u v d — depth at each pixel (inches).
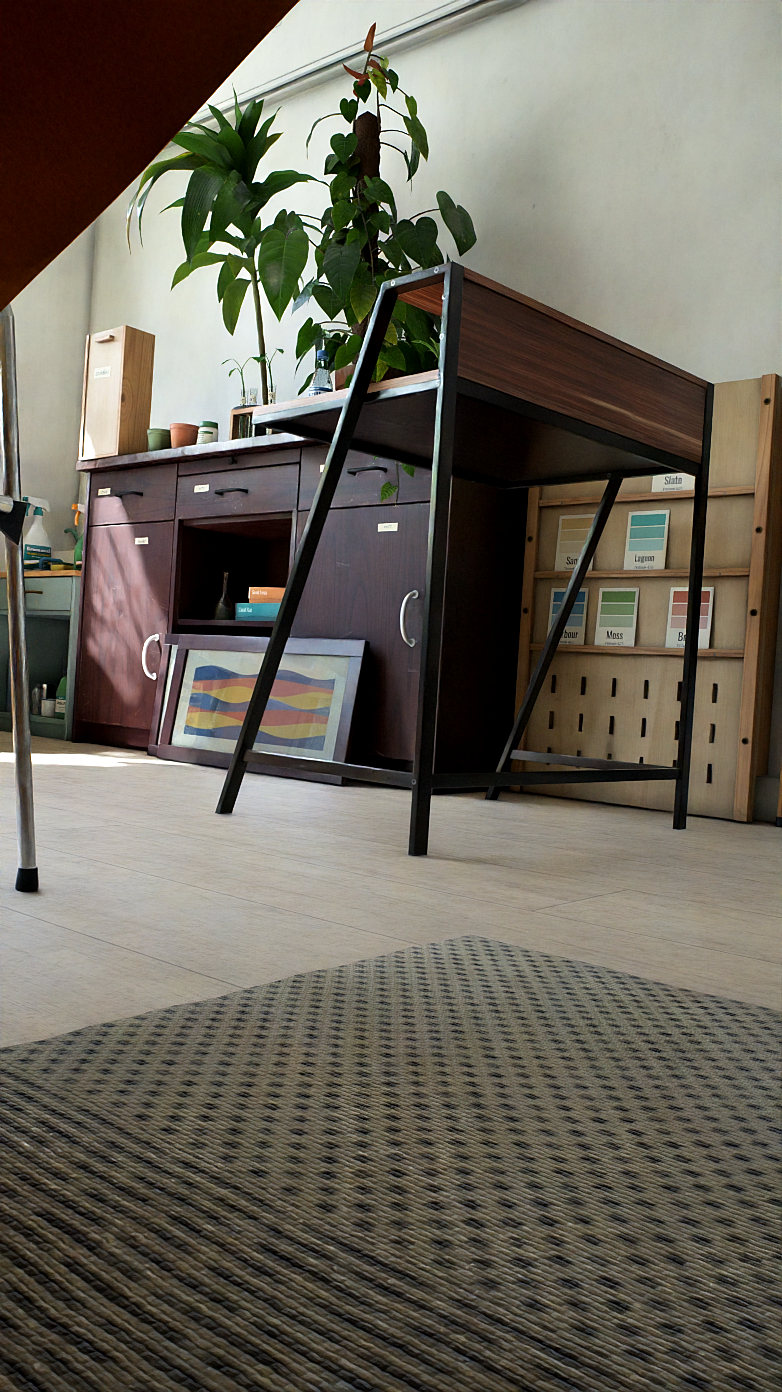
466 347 66.82
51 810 75.75
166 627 128.60
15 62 9.55
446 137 122.84
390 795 99.83
